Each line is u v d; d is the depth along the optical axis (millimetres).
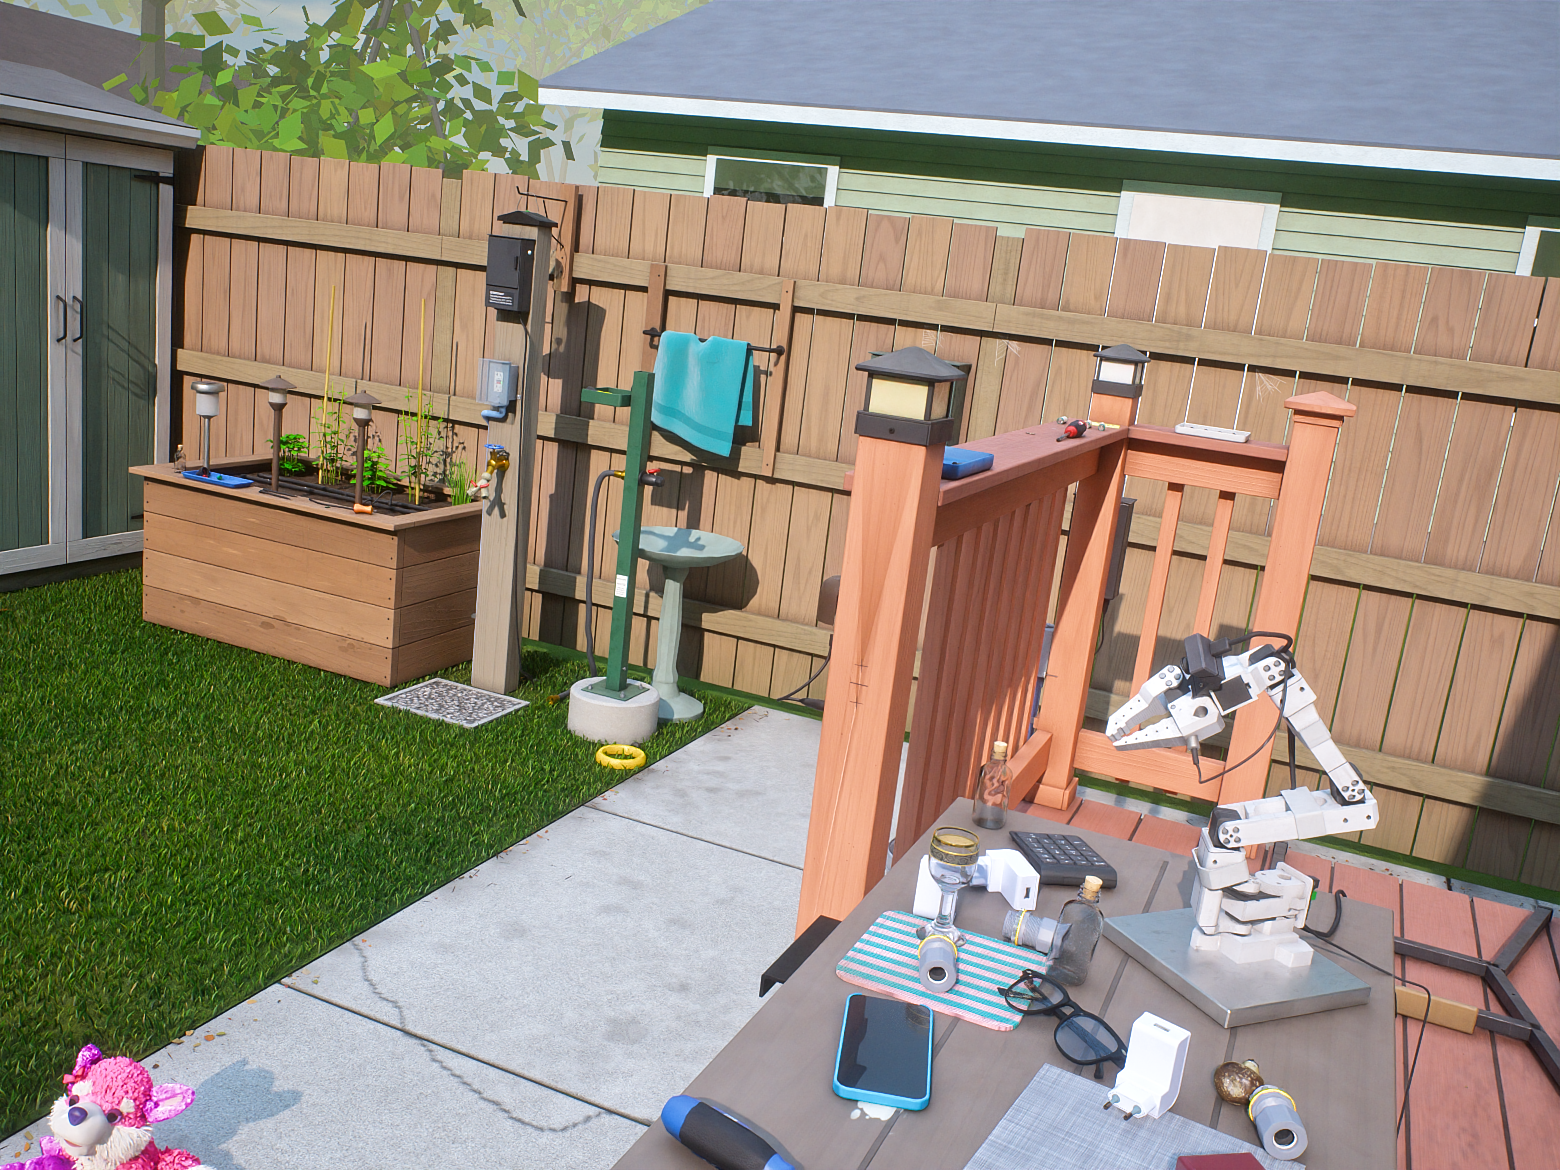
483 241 5157
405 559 4677
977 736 2659
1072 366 4398
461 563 4980
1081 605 3146
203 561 4987
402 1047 2699
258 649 4949
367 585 4701
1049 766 3240
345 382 5522
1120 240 4275
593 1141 2484
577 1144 2471
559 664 5257
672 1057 2774
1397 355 3982
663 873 3593
